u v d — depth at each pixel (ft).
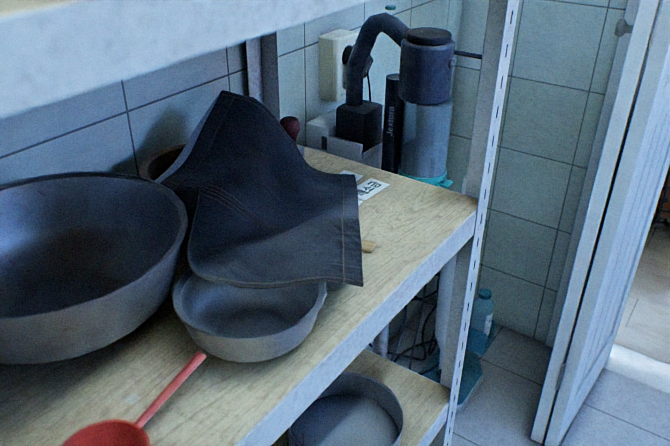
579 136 5.262
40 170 2.532
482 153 2.845
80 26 0.957
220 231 2.435
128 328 1.914
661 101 3.799
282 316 2.183
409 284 2.439
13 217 2.325
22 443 1.724
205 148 2.724
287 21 1.356
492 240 6.198
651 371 6.008
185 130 3.128
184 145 2.872
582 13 4.844
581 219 5.537
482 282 6.486
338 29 3.954
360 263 2.160
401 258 2.515
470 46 5.479
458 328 3.375
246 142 2.772
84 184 2.388
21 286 2.288
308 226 2.314
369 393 3.487
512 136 5.609
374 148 3.762
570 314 4.539
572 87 5.125
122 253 2.403
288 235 2.287
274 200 2.756
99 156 2.749
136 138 2.888
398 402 3.287
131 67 1.057
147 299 1.923
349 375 3.465
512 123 5.557
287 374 1.957
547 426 5.232
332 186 3.014
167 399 1.865
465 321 3.247
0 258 2.294
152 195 2.319
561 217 5.668
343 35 3.829
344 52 3.882
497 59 2.619
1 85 0.884
